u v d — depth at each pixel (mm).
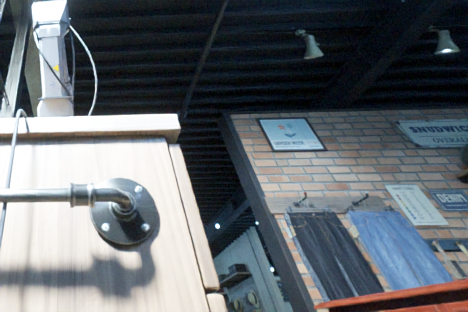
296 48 3036
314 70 3201
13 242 358
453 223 2385
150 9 2725
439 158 2754
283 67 3230
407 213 2444
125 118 456
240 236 7218
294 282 2204
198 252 343
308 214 2357
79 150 437
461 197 2503
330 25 2761
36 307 313
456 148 2818
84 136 453
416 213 2441
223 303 310
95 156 429
